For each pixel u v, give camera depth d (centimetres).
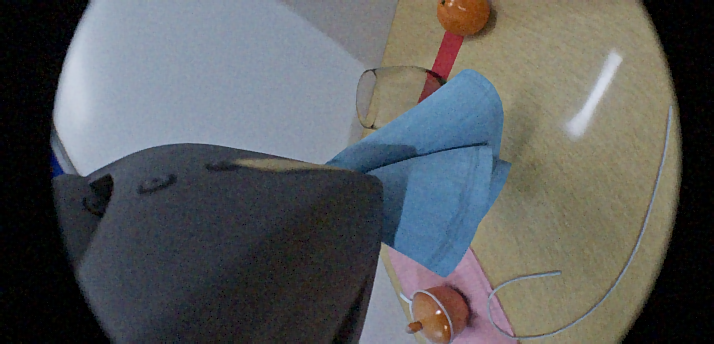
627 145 5.6
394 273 40.4
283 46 30.2
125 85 18.2
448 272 6.9
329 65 35.9
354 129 49.3
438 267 7.0
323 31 30.8
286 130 42.7
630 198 5.1
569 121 10.6
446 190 7.7
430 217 7.3
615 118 6.4
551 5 9.0
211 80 28.5
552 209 12.3
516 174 16.1
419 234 7.2
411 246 7.3
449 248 6.9
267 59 30.7
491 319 16.1
